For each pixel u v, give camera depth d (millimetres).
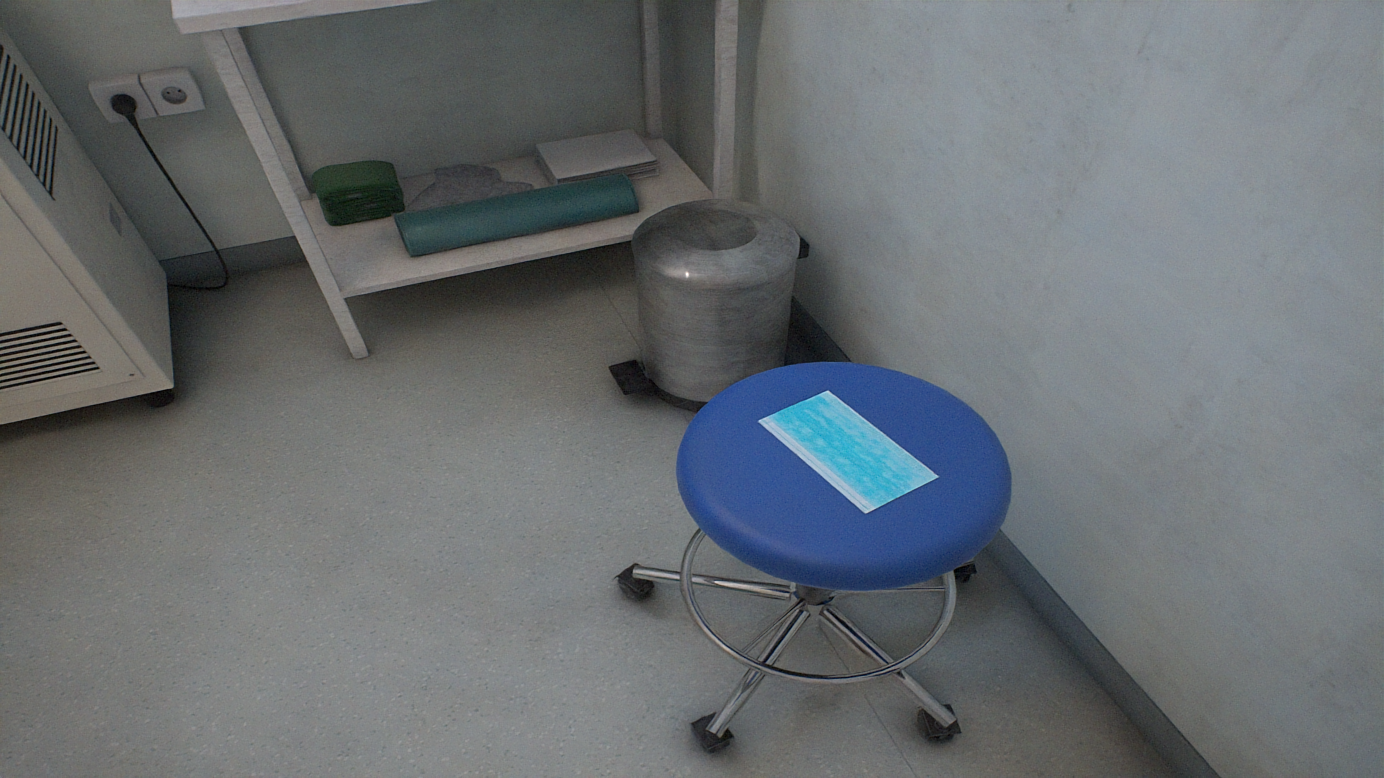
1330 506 858
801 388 1073
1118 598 1211
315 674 1341
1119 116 928
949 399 1060
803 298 1822
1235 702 1072
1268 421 889
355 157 1942
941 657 1350
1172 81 855
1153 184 918
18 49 1574
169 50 1655
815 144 1549
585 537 1516
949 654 1353
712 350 1574
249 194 1927
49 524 1549
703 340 1555
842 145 1466
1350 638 890
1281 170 786
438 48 1818
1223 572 1016
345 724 1285
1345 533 853
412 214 1771
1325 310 793
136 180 1823
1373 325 758
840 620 1271
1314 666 943
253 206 1952
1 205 1322
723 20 1529
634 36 1939
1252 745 1071
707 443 1013
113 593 1447
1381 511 811
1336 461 835
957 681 1322
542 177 1993
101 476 1626
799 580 920
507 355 1850
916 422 1029
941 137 1216
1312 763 993
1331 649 915
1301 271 801
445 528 1533
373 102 1860
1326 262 777
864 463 981
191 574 1472
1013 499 1364
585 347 1865
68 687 1331
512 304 1971
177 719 1293
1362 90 701
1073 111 983
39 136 1460
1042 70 1004
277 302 1985
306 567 1479
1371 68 690
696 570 1466
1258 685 1027
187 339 1898
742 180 1899
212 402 1760
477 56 1858
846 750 1250
